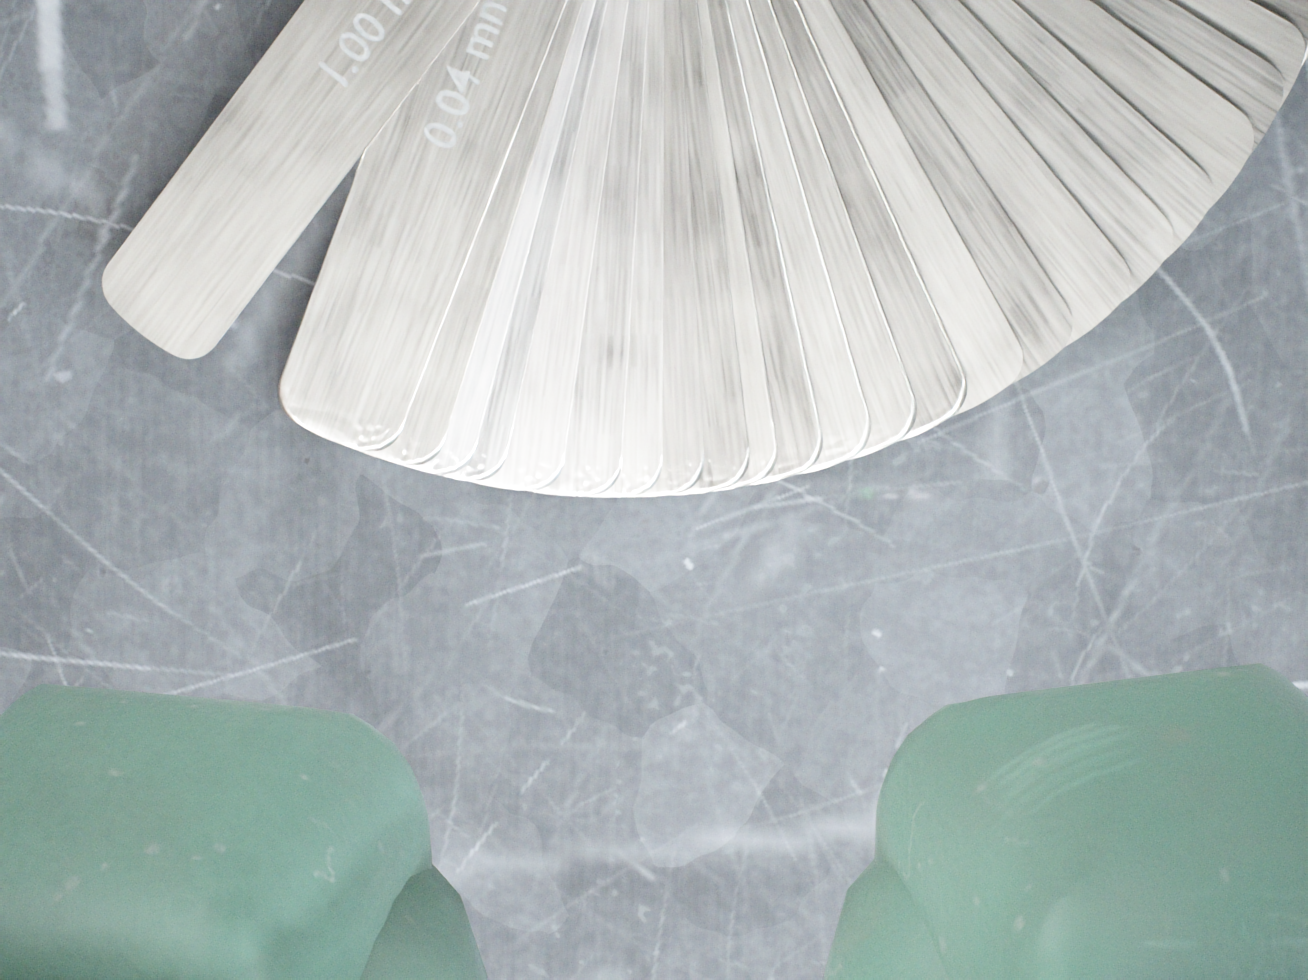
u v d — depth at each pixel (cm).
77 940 9.4
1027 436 29.9
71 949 9.4
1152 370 29.8
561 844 30.9
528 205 29.5
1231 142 29.1
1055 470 30.0
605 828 30.8
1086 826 9.5
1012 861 9.6
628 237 29.5
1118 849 9.4
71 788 9.8
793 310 29.6
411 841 10.2
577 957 31.0
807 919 30.8
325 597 30.7
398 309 29.9
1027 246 29.4
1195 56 29.0
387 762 10.2
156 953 9.3
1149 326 29.7
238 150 29.5
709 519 30.3
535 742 30.8
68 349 30.5
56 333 30.5
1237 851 9.5
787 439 30.0
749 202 29.3
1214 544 30.0
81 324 30.5
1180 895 9.4
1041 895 9.4
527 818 30.9
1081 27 29.0
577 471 30.2
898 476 30.1
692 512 30.3
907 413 29.8
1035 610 30.2
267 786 9.8
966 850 9.7
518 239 29.6
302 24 29.1
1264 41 29.0
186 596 30.8
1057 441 29.9
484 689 30.7
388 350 30.0
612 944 31.0
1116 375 29.8
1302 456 29.8
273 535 30.7
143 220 29.8
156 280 30.0
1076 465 29.9
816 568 30.3
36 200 30.4
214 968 9.3
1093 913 9.3
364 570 30.6
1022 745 9.9
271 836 9.6
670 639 30.5
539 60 29.0
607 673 30.6
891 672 30.4
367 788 10.1
